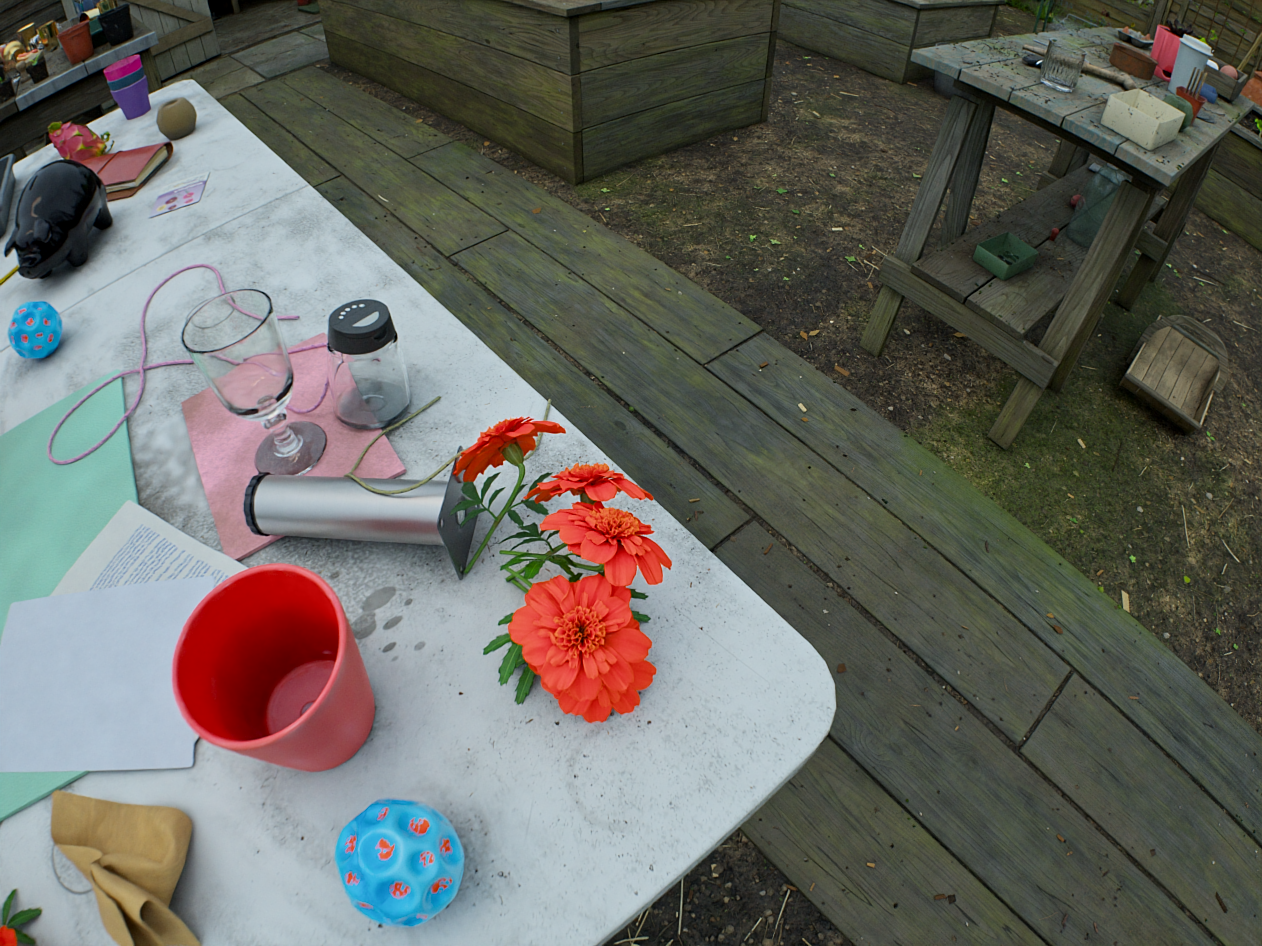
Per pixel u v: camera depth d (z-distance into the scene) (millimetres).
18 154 2252
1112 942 890
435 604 461
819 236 2087
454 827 372
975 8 3037
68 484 514
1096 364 1764
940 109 2893
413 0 2342
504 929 339
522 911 345
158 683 408
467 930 337
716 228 2091
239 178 864
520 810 380
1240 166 2260
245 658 384
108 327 659
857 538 1395
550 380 1661
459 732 408
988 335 1427
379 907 296
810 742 407
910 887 984
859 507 1442
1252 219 2343
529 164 2370
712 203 2182
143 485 520
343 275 695
